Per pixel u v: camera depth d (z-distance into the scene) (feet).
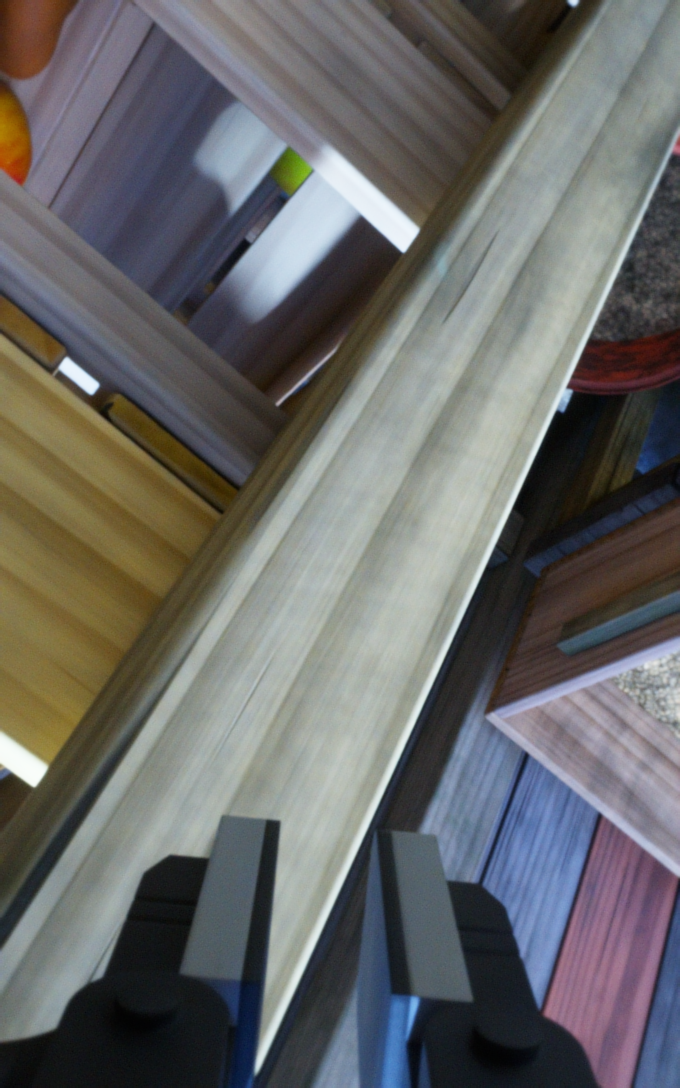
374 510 0.680
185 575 0.689
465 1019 0.278
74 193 1.482
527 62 1.751
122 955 0.324
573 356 0.857
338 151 1.012
